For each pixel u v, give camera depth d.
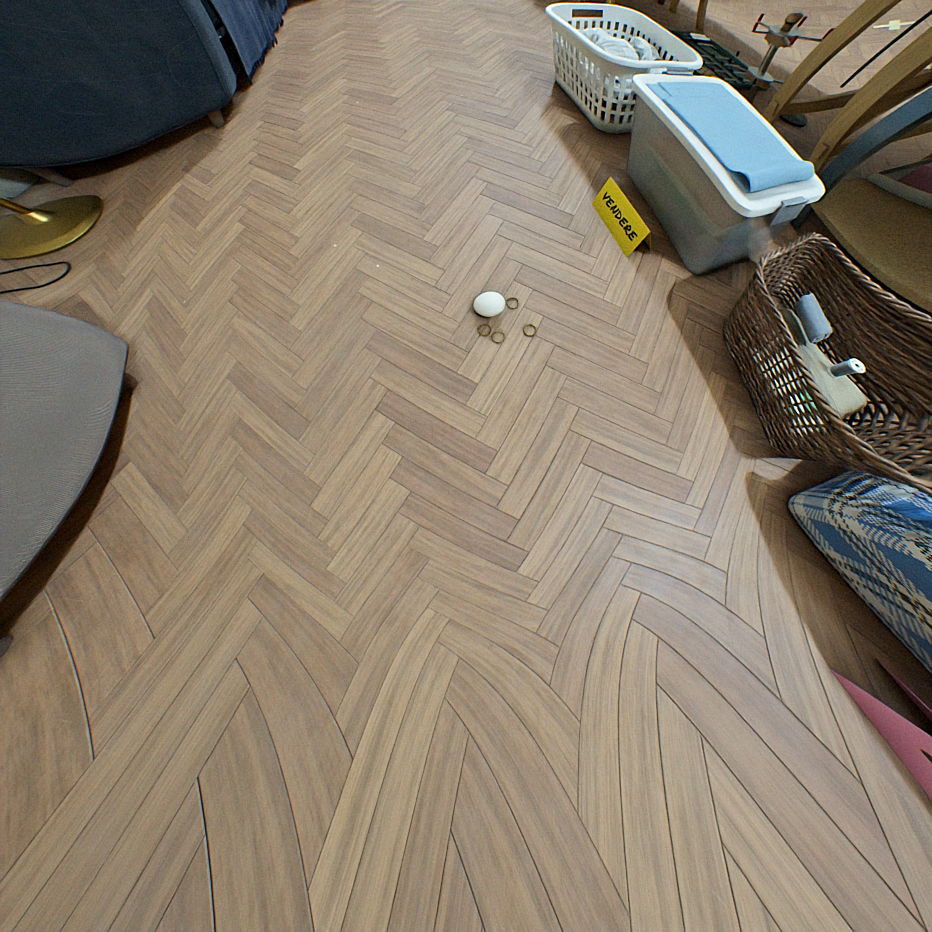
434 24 1.375
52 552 0.463
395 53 1.234
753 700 0.362
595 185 0.842
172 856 0.346
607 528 0.478
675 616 0.390
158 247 0.808
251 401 0.602
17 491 0.396
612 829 0.330
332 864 0.332
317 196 0.857
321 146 0.958
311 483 0.529
